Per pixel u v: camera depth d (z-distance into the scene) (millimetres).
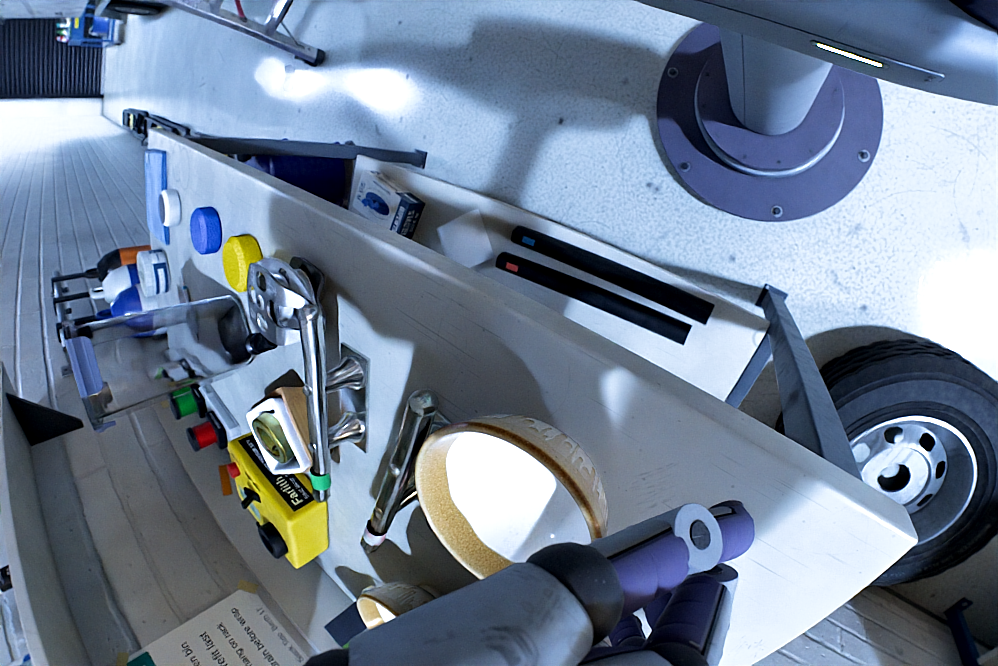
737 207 823
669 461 207
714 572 100
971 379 498
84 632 349
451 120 1251
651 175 959
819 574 166
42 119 4750
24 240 1160
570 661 55
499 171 1207
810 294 809
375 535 318
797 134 634
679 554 82
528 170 1152
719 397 731
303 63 1617
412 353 302
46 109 5141
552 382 238
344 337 350
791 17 174
